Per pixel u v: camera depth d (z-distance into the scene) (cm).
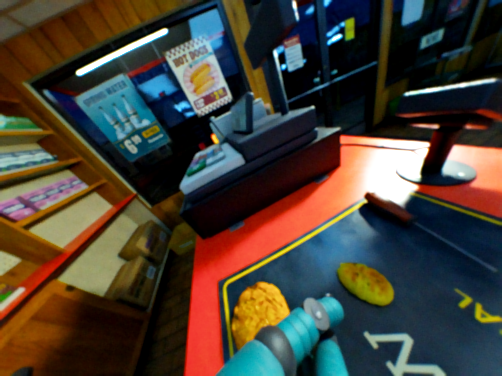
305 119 26.7
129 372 70.9
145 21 95.2
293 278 18.0
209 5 103.6
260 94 143.7
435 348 9.3
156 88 116.5
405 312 11.4
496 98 11.4
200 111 140.3
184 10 100.8
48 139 103.3
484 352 8.3
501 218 13.3
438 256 13.3
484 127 15.6
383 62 166.8
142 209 158.2
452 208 16.2
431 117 16.5
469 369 8.1
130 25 93.4
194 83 127.5
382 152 31.6
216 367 13.6
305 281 17.1
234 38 116.8
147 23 97.5
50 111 100.2
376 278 12.7
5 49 79.7
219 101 141.2
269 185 30.1
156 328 99.5
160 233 163.5
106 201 139.7
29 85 92.7
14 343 45.5
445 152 18.8
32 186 89.0
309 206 27.7
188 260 148.1
